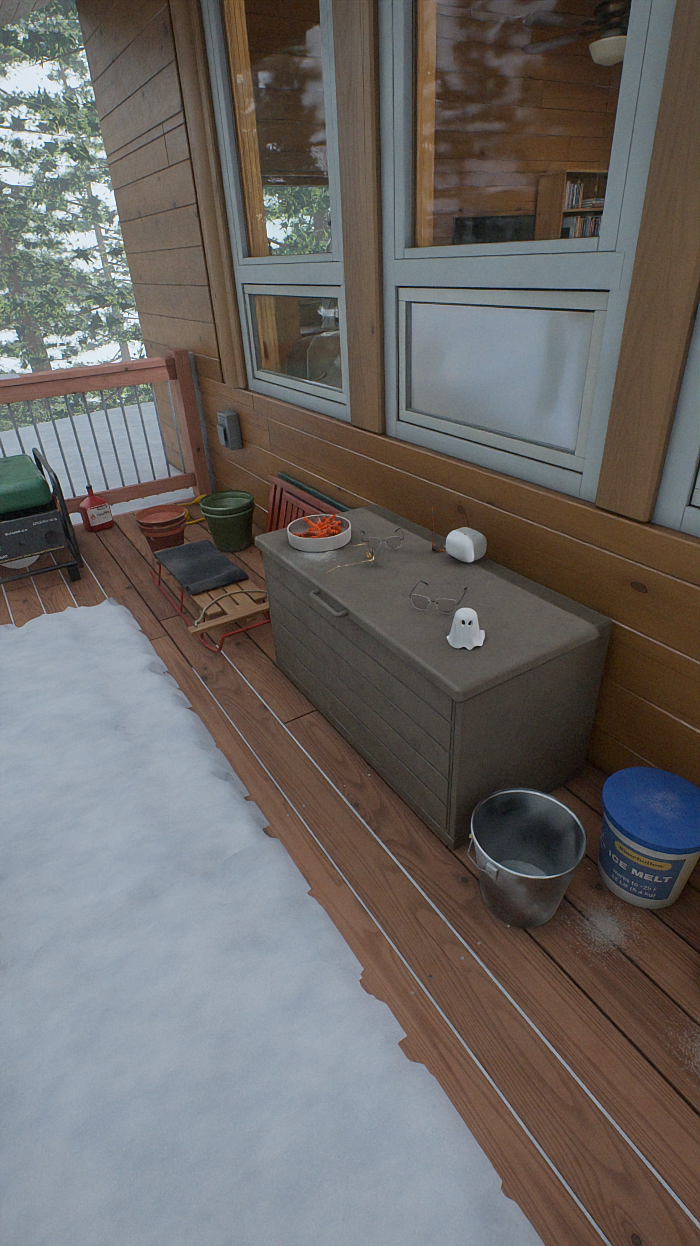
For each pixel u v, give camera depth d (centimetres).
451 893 158.0
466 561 191.6
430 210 209.7
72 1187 107.7
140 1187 107.3
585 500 170.8
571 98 552.2
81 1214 104.4
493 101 515.4
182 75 288.8
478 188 540.6
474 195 541.4
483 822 156.0
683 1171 109.0
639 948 143.4
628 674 171.7
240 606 260.0
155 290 411.4
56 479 298.2
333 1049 125.2
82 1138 113.6
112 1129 114.5
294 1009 132.5
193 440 407.7
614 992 135.3
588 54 543.2
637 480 152.0
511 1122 116.2
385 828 176.8
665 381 138.6
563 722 171.6
